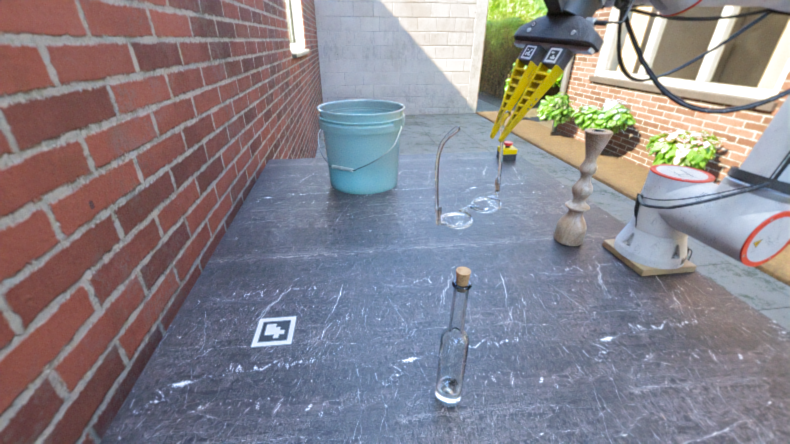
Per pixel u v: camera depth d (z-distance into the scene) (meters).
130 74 0.650
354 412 0.512
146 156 0.686
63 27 0.499
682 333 0.653
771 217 0.598
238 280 0.791
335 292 0.755
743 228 0.620
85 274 0.513
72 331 0.484
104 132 0.571
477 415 0.509
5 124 0.406
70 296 0.484
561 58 0.436
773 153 0.600
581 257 0.880
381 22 5.739
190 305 0.716
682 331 0.657
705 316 0.693
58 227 0.471
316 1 5.489
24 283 0.418
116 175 0.594
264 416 0.506
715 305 0.722
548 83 0.453
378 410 0.515
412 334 0.648
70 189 0.495
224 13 1.197
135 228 0.638
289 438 0.478
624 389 0.548
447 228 1.013
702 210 0.685
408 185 1.310
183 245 0.814
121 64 0.625
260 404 0.523
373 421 0.500
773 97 0.546
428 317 0.688
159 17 0.766
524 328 0.663
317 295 0.745
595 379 0.563
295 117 2.730
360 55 5.931
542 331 0.656
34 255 0.433
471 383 0.556
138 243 0.644
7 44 0.414
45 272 0.447
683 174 0.757
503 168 1.489
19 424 0.402
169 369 0.577
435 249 0.911
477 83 6.403
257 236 0.967
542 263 0.856
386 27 5.783
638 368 0.583
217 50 1.110
